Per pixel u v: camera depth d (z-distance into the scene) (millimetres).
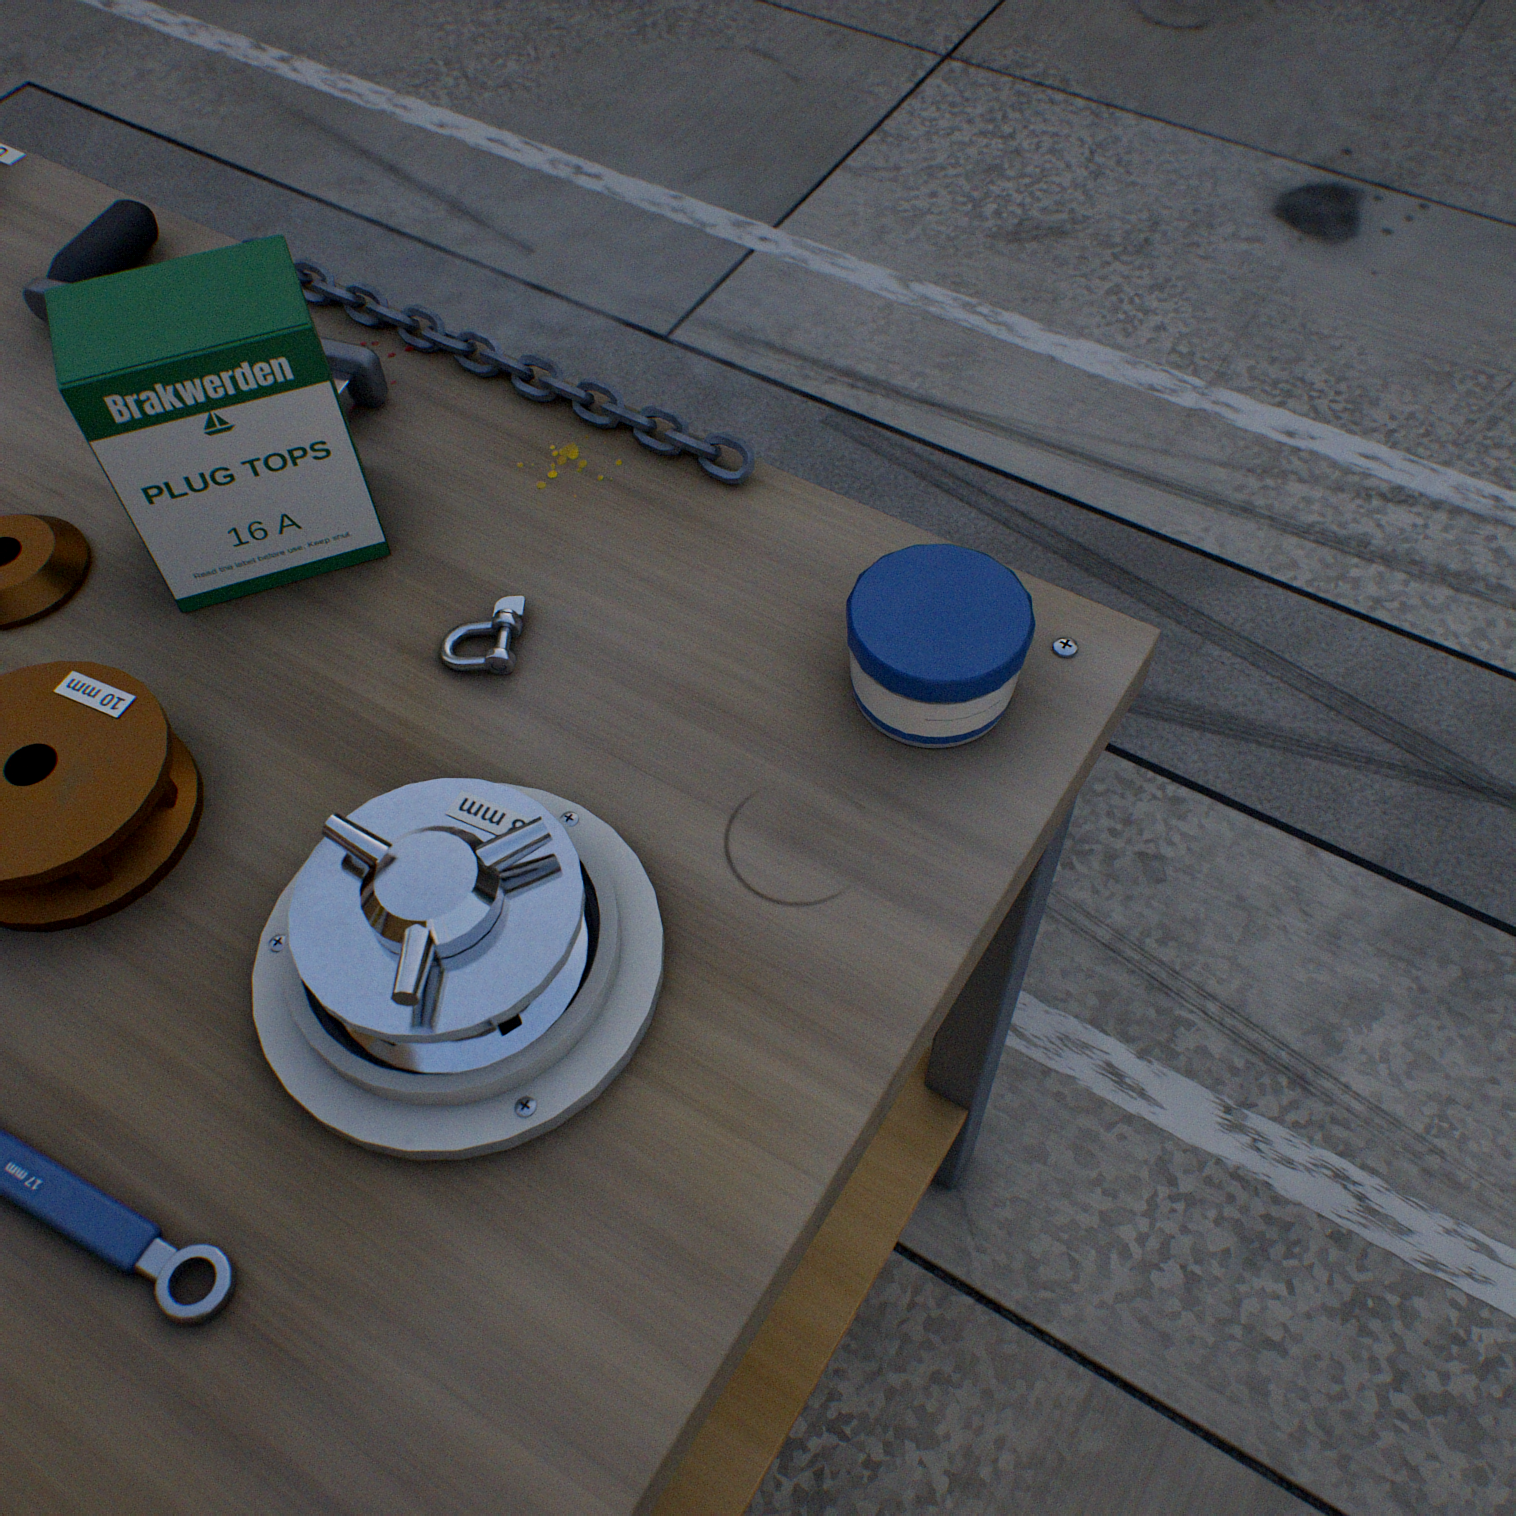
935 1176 1409
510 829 630
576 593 794
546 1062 611
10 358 921
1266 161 2414
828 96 2559
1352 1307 1348
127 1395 558
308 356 693
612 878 672
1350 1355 1323
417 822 635
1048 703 742
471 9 2761
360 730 742
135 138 2528
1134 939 1575
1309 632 1821
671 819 706
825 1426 1298
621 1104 622
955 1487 1267
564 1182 602
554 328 2202
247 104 2585
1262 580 1873
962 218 2342
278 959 652
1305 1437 1285
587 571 803
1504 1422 1288
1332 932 1575
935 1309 1355
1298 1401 1302
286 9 2775
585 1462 541
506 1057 603
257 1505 535
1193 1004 1529
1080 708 740
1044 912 1597
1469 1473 1265
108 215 946
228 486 735
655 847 697
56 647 779
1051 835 740
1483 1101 1461
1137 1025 1517
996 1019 1080
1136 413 2064
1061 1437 1289
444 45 2687
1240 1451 1282
